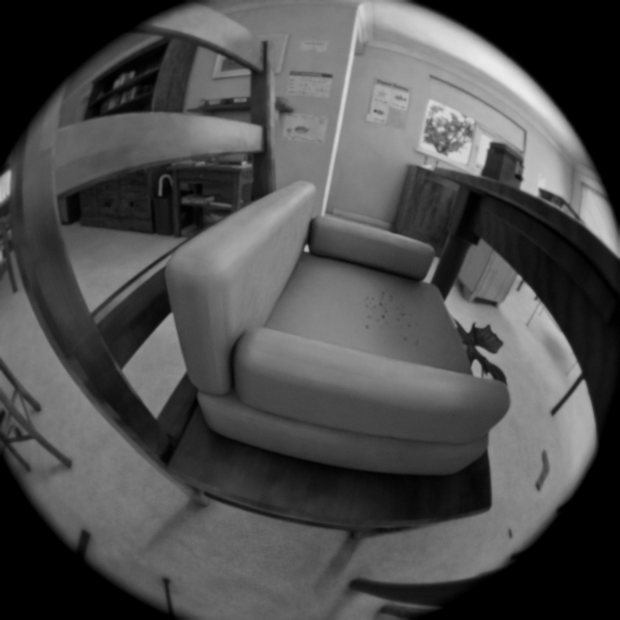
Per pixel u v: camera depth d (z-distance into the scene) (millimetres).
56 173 65
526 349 1194
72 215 1859
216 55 1039
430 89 1532
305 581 321
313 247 388
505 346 1186
